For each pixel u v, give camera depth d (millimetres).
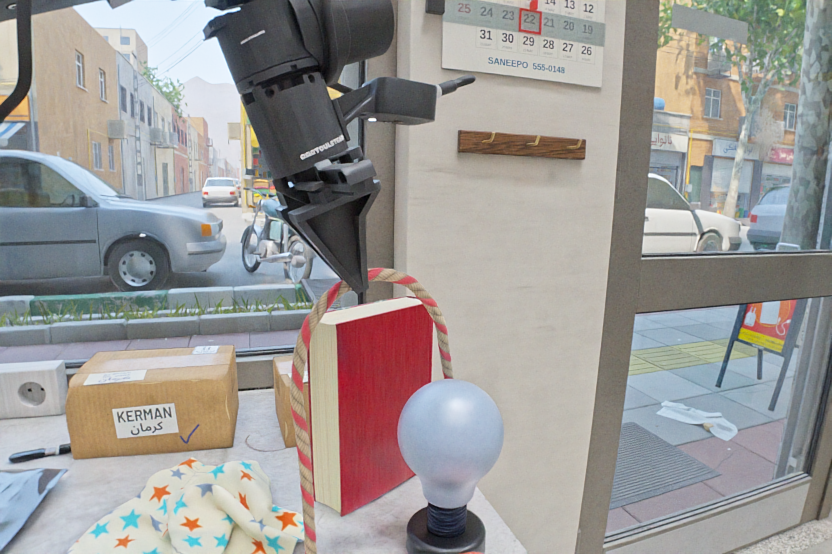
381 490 545
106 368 626
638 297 1066
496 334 875
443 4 716
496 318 869
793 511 1463
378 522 503
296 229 361
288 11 296
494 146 792
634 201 1013
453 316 841
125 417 590
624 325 1067
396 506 531
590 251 906
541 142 818
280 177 326
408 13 732
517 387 912
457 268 826
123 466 579
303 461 377
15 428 650
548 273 886
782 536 1461
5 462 566
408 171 769
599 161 876
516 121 810
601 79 840
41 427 658
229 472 524
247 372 817
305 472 379
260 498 489
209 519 465
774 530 1447
